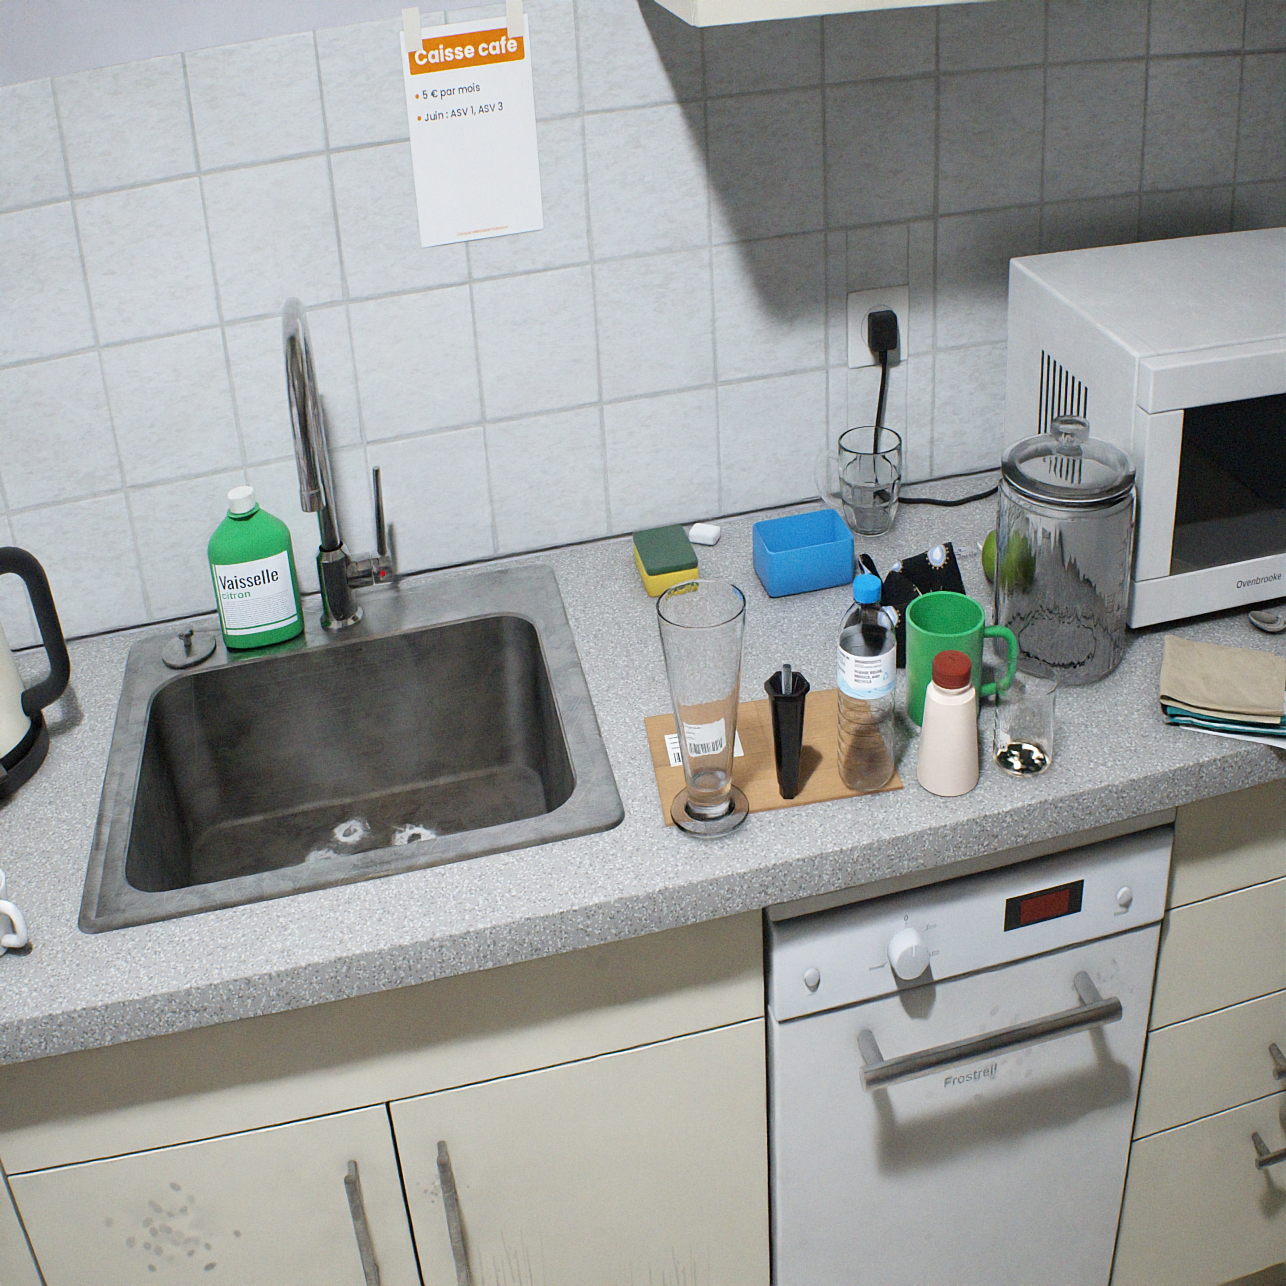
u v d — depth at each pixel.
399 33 1.553
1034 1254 1.663
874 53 1.679
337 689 1.697
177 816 1.638
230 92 1.536
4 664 1.473
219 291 1.618
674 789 1.405
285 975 1.241
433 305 1.682
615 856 1.334
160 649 1.697
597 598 1.725
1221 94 1.793
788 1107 1.472
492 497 1.793
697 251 1.728
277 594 1.663
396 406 1.719
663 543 1.751
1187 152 1.815
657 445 1.814
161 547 1.719
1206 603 1.566
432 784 1.760
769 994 1.430
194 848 1.683
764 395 1.820
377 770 1.743
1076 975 1.492
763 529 1.741
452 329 1.699
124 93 1.509
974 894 1.411
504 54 1.587
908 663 1.452
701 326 1.766
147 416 1.654
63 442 1.642
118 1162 1.330
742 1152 1.500
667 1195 1.500
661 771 1.430
